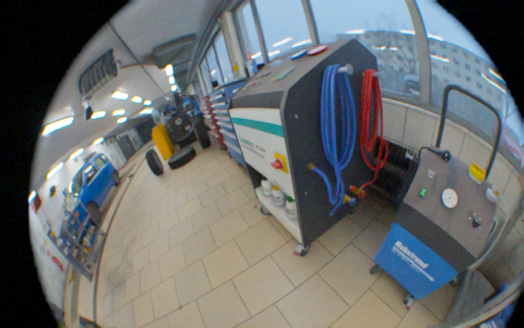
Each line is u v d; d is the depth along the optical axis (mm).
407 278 514
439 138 402
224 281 892
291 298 765
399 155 766
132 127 9936
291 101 360
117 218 1827
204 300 804
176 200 1692
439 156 366
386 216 1013
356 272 793
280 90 371
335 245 949
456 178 285
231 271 939
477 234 204
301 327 640
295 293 782
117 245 1305
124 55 680
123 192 2712
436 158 360
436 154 377
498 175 216
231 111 687
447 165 324
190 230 1272
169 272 974
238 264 970
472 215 229
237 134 796
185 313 736
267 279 869
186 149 2696
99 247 1354
